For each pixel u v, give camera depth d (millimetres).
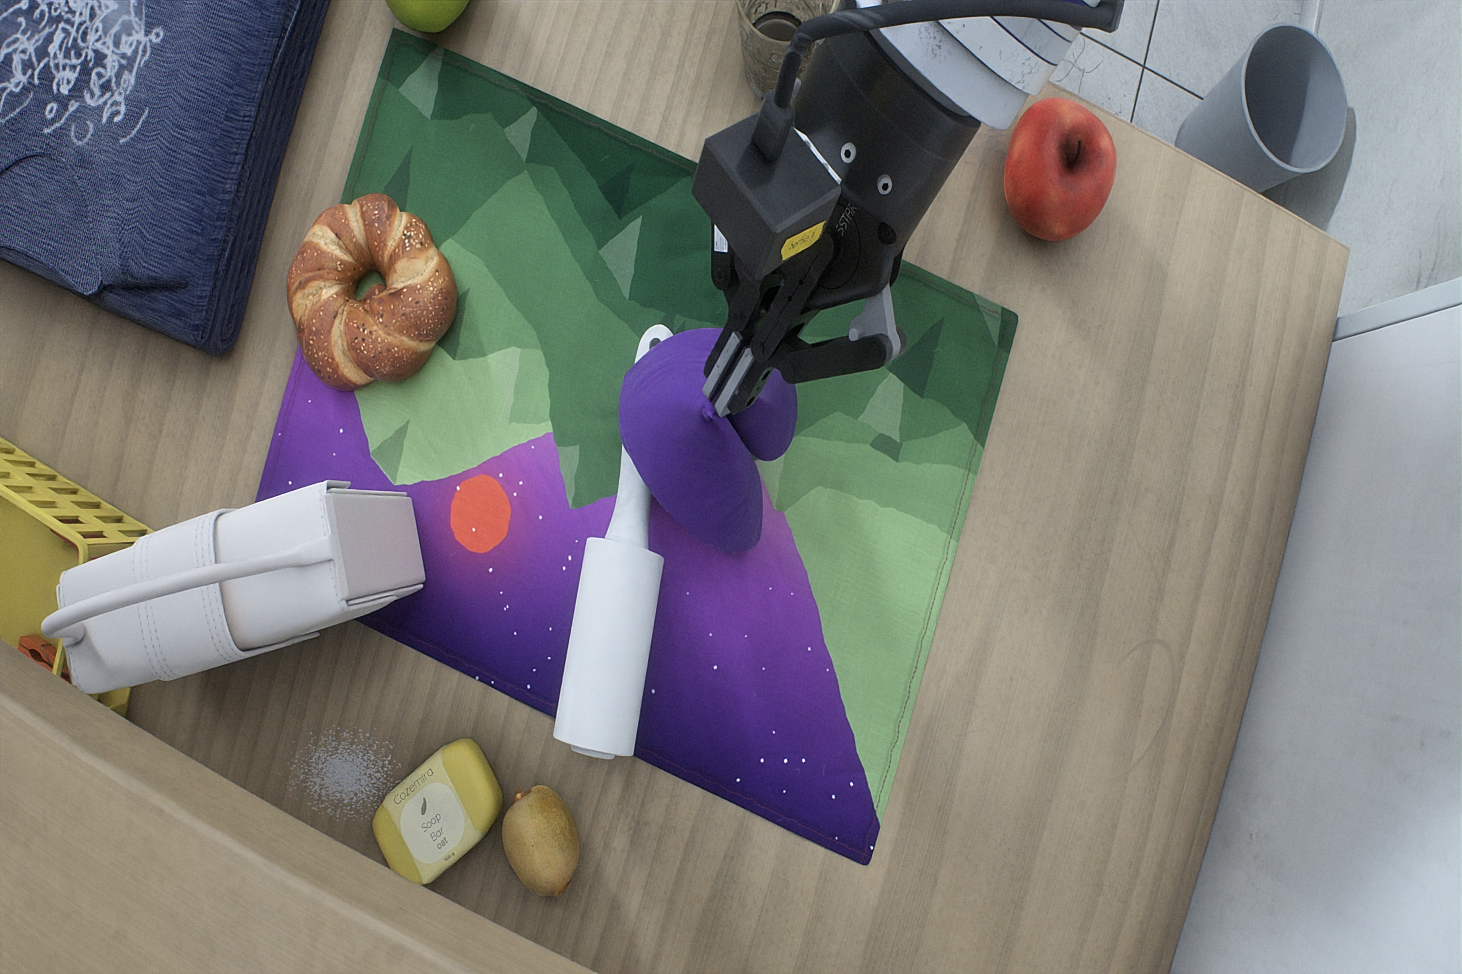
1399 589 447
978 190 570
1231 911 515
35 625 560
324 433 565
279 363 567
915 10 276
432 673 562
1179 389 567
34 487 516
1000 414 567
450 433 565
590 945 559
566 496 564
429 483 564
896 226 360
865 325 390
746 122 322
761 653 562
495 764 561
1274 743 522
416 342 539
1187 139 1418
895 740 561
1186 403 567
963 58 306
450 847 532
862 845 560
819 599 563
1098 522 565
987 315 567
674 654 562
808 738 561
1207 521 565
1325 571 517
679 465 481
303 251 534
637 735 561
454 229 568
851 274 381
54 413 566
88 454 565
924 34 304
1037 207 521
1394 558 457
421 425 565
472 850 560
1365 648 463
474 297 567
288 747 561
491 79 570
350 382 545
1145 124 1480
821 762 561
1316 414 568
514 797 561
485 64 571
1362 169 1208
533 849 513
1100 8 302
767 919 559
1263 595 564
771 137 310
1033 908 560
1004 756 562
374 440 565
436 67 570
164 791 167
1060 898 560
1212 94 1339
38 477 562
